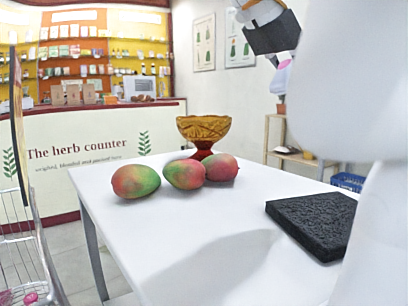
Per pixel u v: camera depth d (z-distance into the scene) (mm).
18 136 342
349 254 216
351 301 197
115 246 450
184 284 359
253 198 641
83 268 1482
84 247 1701
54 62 3388
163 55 4277
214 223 524
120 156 2144
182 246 449
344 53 115
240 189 699
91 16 3507
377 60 98
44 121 1772
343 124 132
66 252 1630
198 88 3880
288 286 347
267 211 559
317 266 385
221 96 3461
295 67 168
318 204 538
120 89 3794
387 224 170
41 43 3198
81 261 1549
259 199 635
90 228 940
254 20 408
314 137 156
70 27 3385
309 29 144
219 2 3198
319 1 125
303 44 154
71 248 1680
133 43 3961
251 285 354
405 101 120
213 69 3494
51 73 3267
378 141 132
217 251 434
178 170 650
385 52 92
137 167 633
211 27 3396
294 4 2323
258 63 2849
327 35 124
